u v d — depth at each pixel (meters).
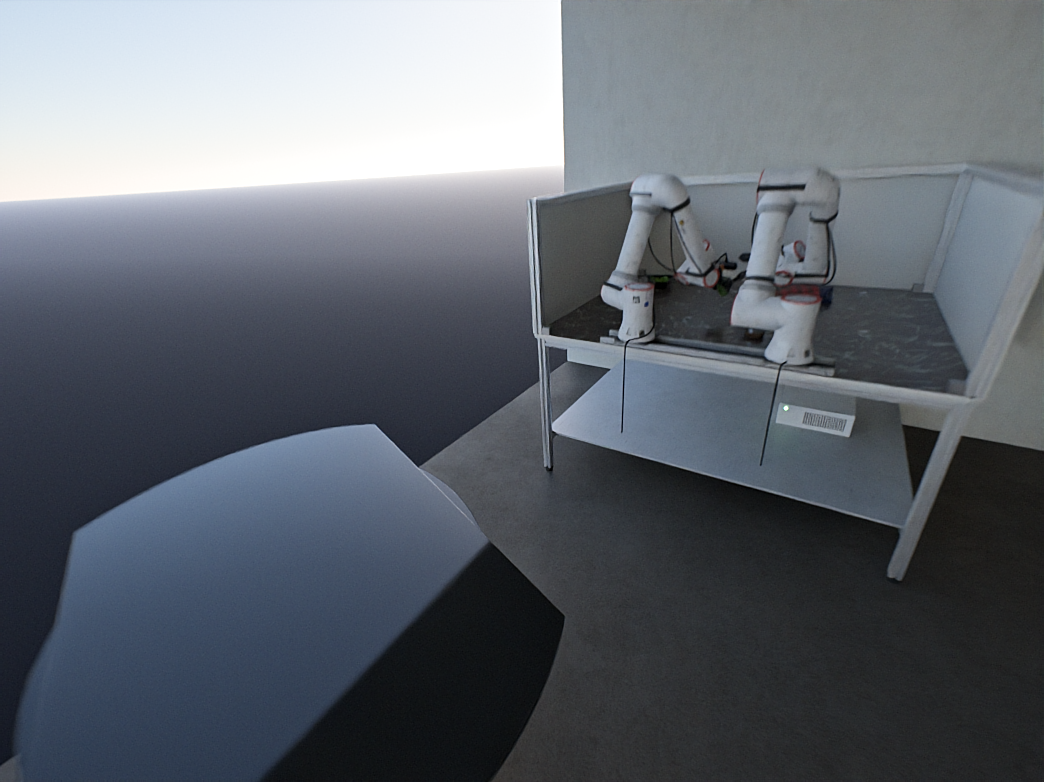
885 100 2.188
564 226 2.191
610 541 1.993
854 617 1.611
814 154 2.407
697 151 2.697
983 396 1.357
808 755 1.261
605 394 2.725
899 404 2.630
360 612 0.870
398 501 1.155
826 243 1.671
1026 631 1.537
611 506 2.192
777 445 2.151
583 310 2.421
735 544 1.935
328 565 0.980
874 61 2.160
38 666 0.839
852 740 1.287
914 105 2.143
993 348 1.310
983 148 2.078
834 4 2.161
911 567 1.783
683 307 2.353
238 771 0.653
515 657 0.771
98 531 1.131
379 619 0.854
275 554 1.020
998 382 2.359
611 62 2.770
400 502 1.151
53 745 0.703
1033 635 1.524
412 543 1.022
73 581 0.992
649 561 1.882
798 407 2.243
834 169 2.332
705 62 2.514
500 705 0.705
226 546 1.053
